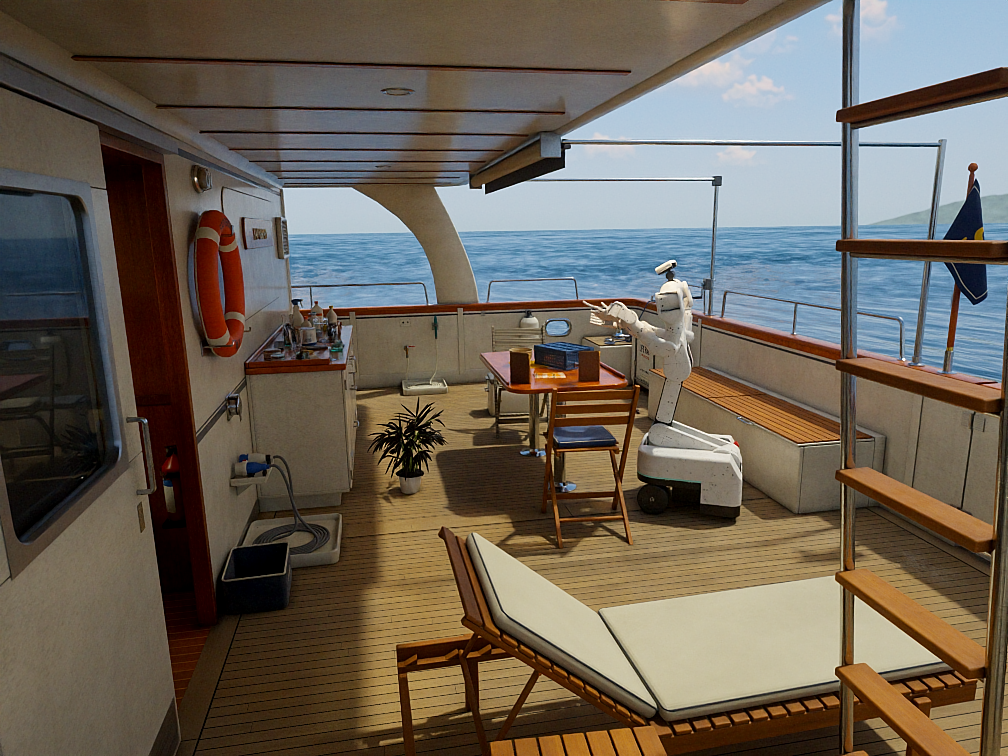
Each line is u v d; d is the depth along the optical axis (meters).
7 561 1.286
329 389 4.029
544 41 1.652
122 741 1.774
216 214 3.017
